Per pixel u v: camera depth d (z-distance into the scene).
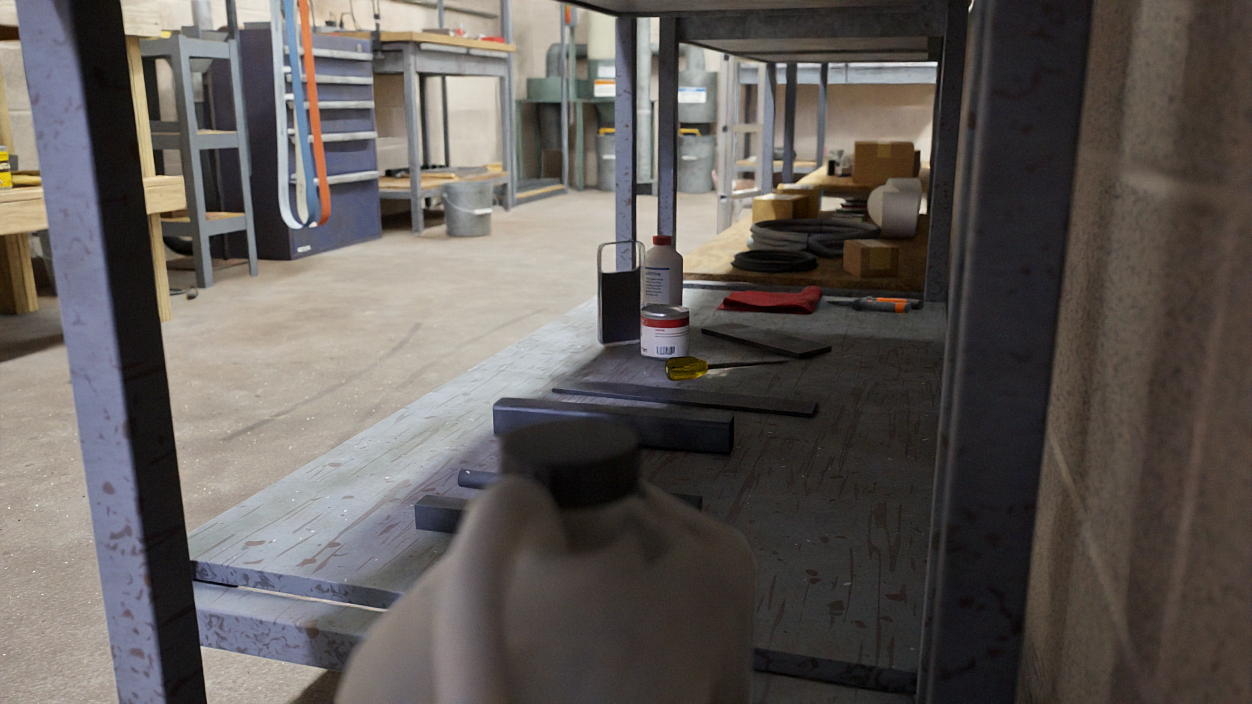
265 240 3.803
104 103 0.534
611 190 6.734
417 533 0.891
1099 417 0.547
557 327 1.704
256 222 3.795
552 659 0.273
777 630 0.729
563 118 6.455
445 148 5.765
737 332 1.627
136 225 0.562
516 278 3.428
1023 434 0.424
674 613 0.299
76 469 1.646
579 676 0.270
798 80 6.111
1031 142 0.395
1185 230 0.399
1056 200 0.398
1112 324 0.530
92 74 0.525
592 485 0.304
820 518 0.925
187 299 3.046
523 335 2.594
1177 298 0.403
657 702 0.270
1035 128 0.394
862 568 0.826
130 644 0.608
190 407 1.980
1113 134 0.569
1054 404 0.715
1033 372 0.417
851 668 0.689
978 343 0.420
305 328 2.669
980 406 0.426
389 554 0.850
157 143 3.147
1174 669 0.372
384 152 5.267
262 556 0.846
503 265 3.699
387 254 3.960
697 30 2.124
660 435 1.101
